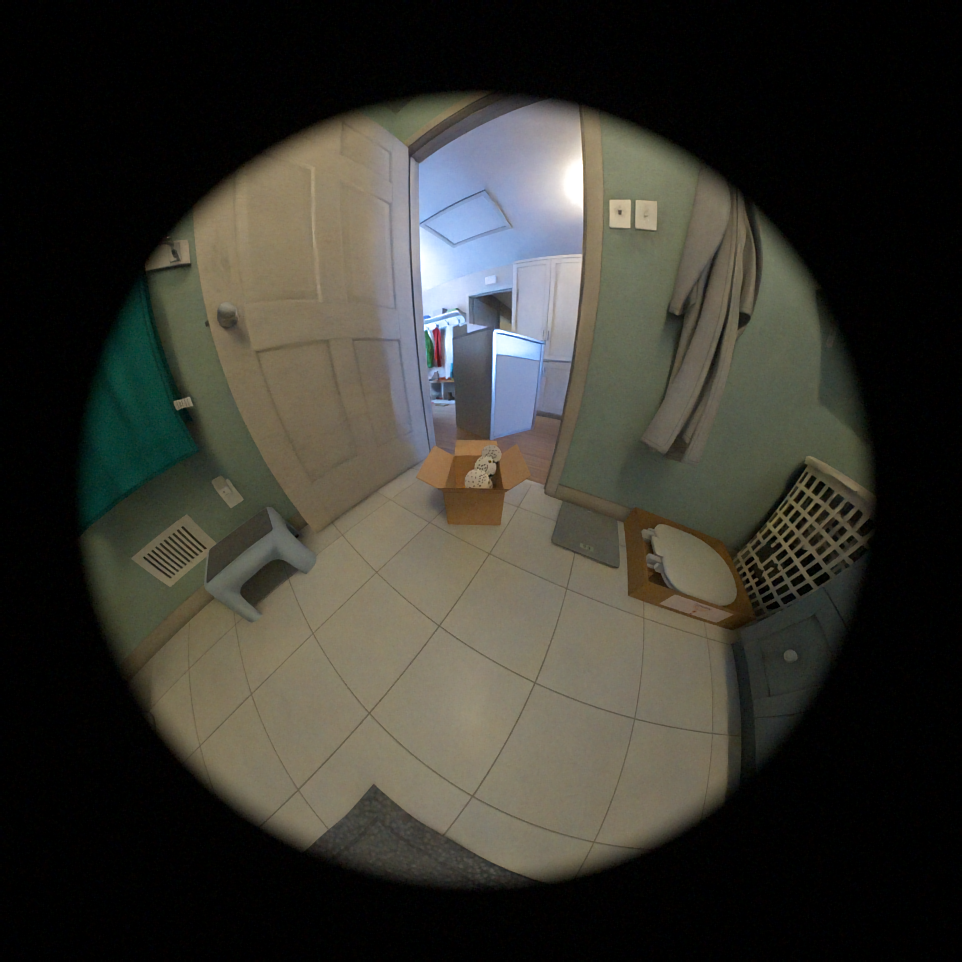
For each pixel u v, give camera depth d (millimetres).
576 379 553
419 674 325
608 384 505
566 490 833
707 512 457
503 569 586
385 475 972
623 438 573
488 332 1032
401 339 722
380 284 485
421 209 597
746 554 331
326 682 261
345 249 290
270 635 307
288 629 343
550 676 313
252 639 272
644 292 263
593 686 272
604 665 307
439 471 719
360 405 697
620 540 648
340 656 326
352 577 536
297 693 212
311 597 448
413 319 717
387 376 758
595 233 208
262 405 354
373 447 842
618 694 238
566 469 790
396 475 1049
